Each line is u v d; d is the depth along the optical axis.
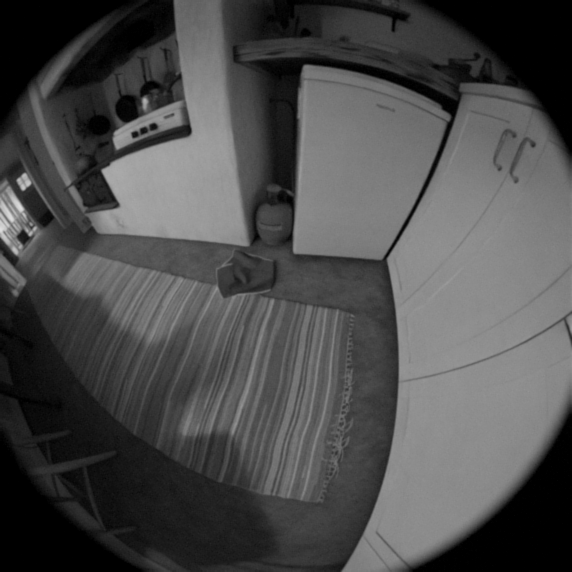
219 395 0.511
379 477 0.305
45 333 0.542
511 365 0.108
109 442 0.324
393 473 0.253
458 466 0.102
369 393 0.504
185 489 0.284
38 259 1.079
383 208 0.569
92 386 0.448
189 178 0.621
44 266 0.955
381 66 0.189
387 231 0.657
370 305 0.712
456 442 0.149
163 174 0.613
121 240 1.033
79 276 0.832
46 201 0.938
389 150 0.384
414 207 1.010
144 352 0.580
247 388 0.530
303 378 0.549
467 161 0.231
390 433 0.404
